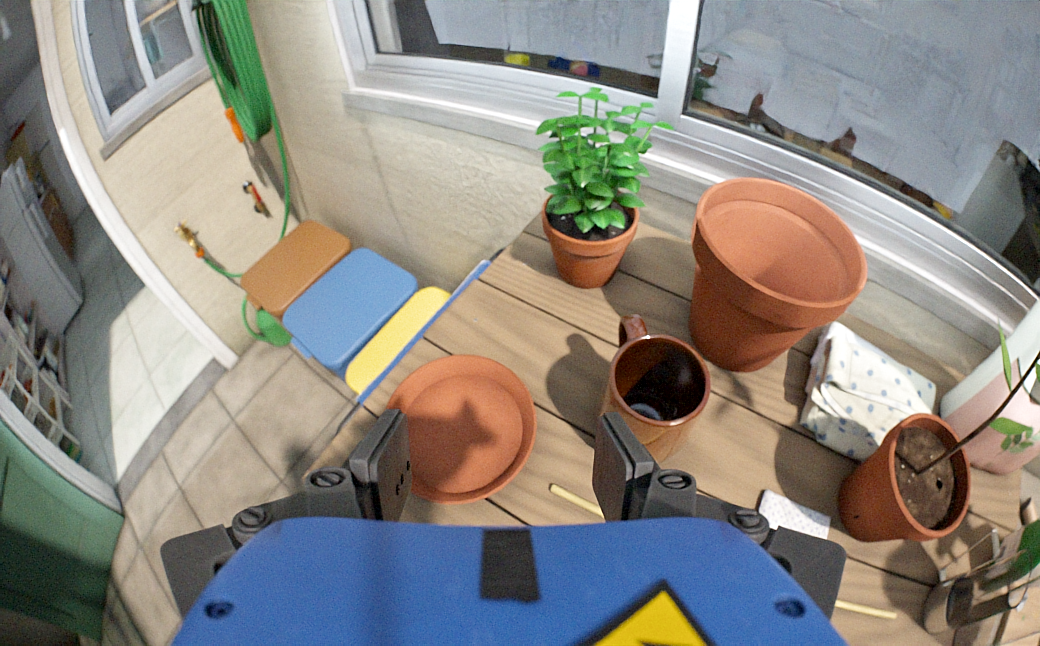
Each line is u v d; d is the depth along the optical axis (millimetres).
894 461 265
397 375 440
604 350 459
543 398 423
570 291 514
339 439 390
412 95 698
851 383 371
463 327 481
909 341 458
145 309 1679
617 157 370
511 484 365
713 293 364
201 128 994
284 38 734
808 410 386
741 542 62
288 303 1054
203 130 1004
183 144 956
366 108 760
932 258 381
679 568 55
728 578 51
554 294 511
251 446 1245
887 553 287
